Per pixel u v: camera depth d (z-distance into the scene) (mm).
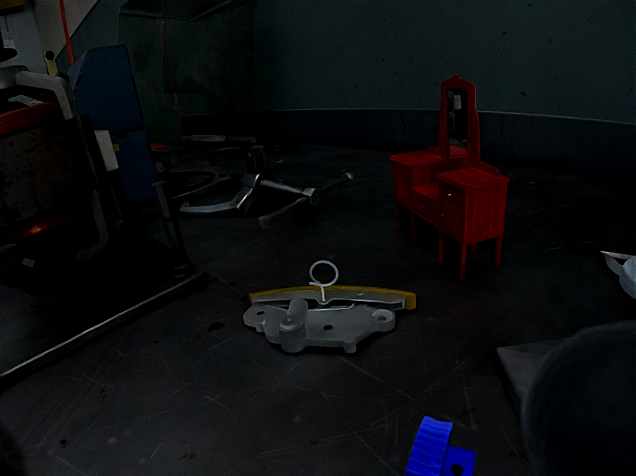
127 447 156
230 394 184
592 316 196
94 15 1567
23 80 220
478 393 164
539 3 399
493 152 503
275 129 840
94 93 394
